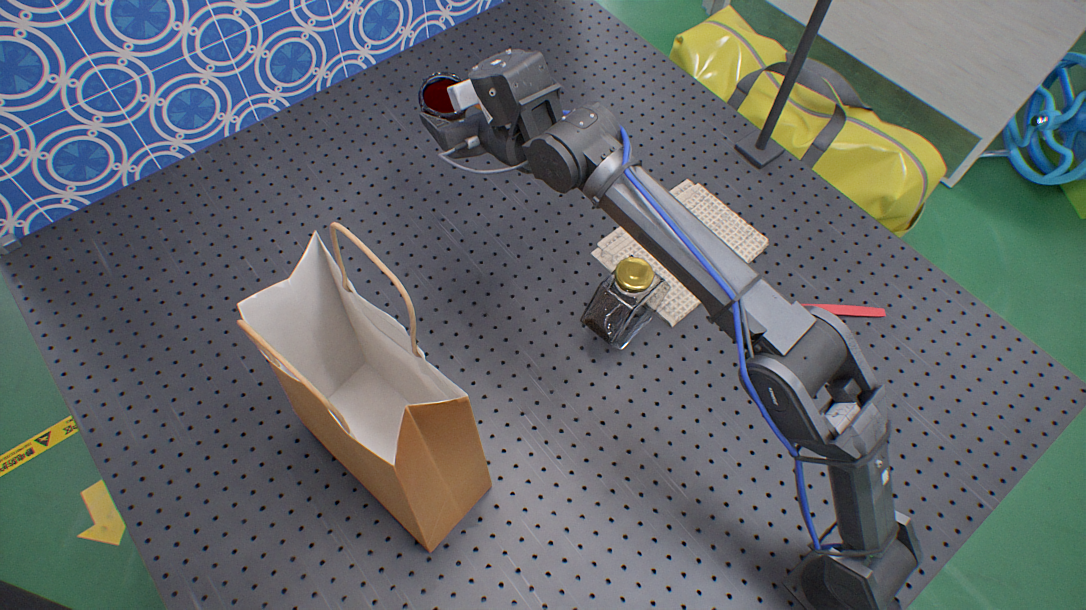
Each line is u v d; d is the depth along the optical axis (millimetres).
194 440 903
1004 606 1471
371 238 1072
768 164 1164
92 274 1029
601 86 1251
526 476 888
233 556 832
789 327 580
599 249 1066
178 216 1086
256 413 924
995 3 1676
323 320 796
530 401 940
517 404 938
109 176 1084
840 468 609
